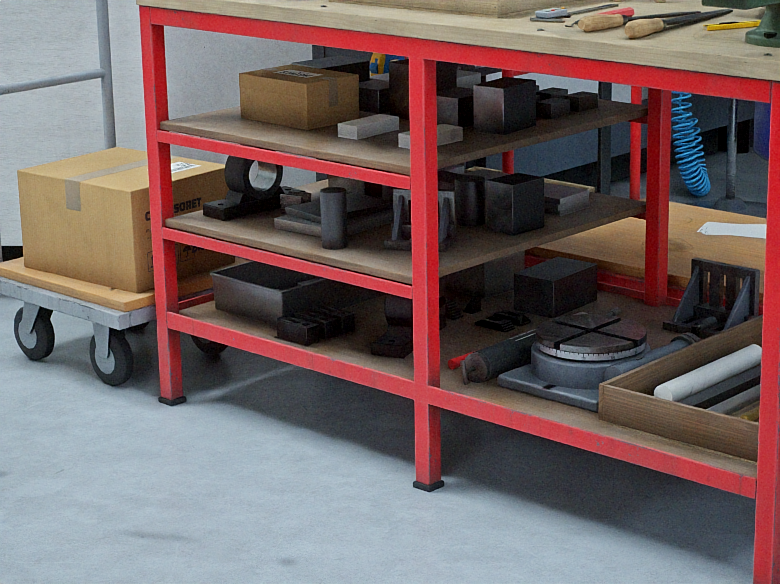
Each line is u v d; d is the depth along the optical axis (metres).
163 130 3.766
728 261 4.087
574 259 4.172
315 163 3.455
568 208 3.777
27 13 4.488
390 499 3.405
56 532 3.291
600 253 4.172
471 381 3.443
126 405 3.923
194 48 4.543
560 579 3.065
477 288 3.966
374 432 3.740
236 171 3.802
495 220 3.645
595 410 3.264
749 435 3.015
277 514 3.349
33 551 3.215
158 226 3.814
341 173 3.413
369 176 3.365
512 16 3.228
